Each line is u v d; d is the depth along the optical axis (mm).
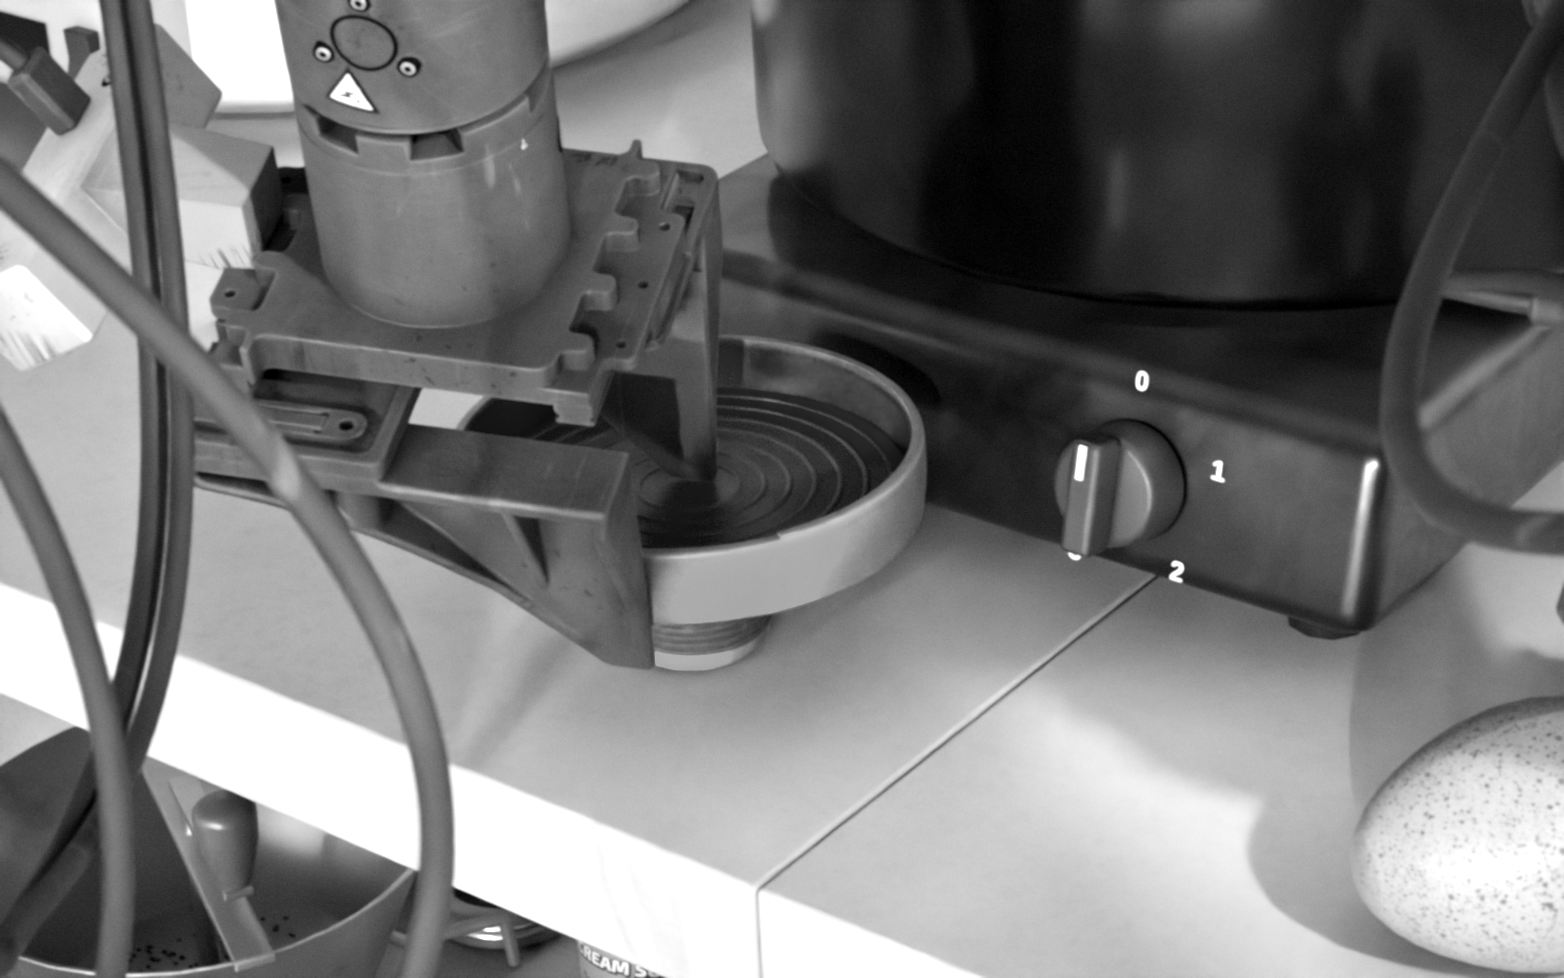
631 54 1262
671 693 852
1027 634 872
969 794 806
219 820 1281
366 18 686
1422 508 406
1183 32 820
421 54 693
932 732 831
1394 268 847
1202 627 871
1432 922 714
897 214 887
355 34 690
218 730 881
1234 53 820
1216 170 835
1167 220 844
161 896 1469
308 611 897
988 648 866
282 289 759
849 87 885
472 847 834
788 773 817
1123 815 795
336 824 865
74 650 439
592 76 1243
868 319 903
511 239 738
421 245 731
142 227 622
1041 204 855
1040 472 879
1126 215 847
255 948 1307
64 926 1436
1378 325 875
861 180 894
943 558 909
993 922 759
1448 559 867
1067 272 861
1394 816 717
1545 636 861
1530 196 848
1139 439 847
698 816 802
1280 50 818
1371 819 723
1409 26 817
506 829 822
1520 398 873
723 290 930
